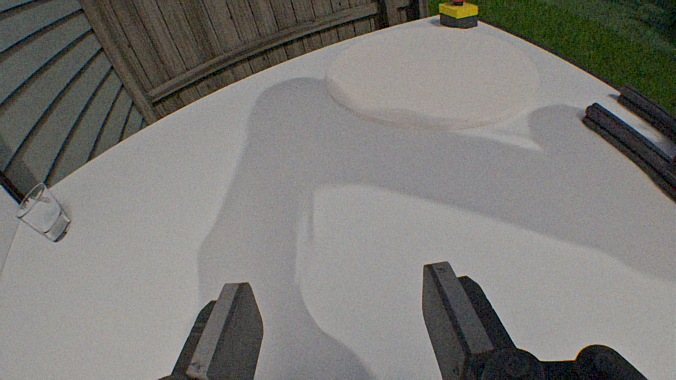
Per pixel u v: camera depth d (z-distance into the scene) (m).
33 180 0.712
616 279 0.228
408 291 0.282
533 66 0.483
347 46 0.678
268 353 0.264
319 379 0.241
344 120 0.478
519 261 0.274
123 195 0.480
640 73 1.627
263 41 2.099
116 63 1.645
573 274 0.248
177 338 0.286
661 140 0.321
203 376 0.056
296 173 0.419
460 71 0.502
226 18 1.907
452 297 0.072
